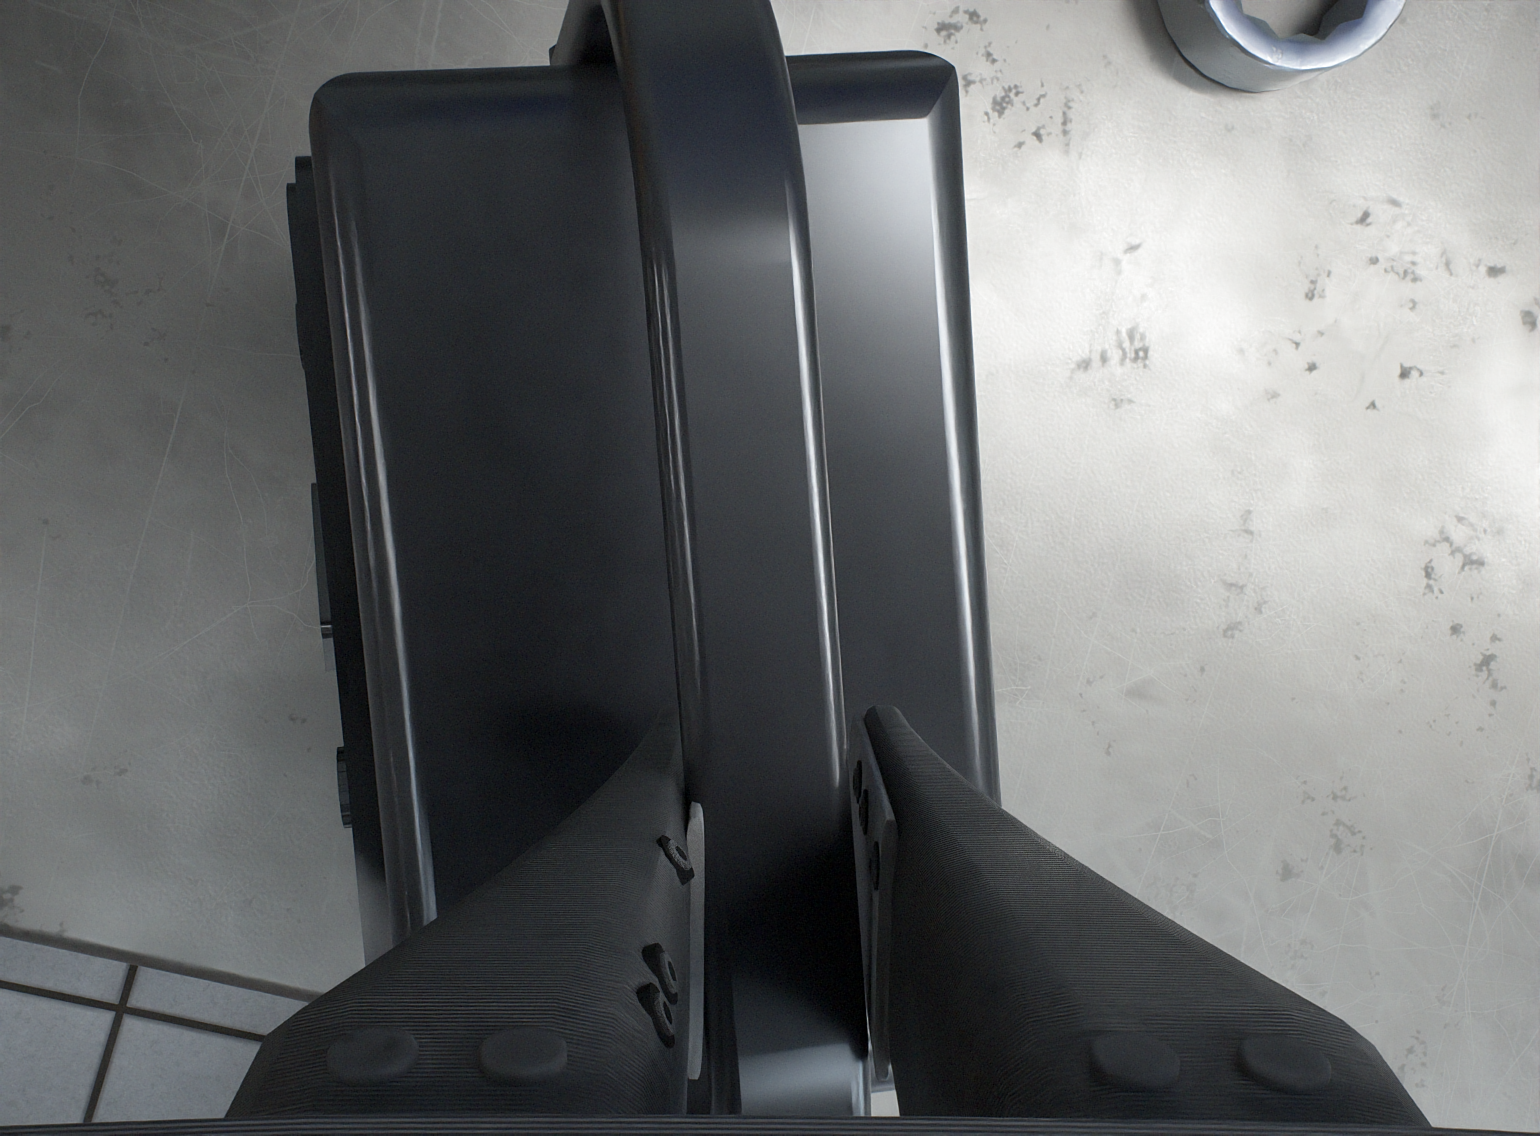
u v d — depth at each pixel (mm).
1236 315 323
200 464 292
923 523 168
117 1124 67
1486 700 340
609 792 126
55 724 292
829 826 129
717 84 126
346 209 156
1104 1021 88
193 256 289
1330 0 321
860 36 306
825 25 304
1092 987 92
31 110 283
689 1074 130
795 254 125
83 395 288
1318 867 337
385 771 163
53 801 293
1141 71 316
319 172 157
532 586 162
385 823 164
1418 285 329
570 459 161
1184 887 332
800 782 128
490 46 295
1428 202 328
